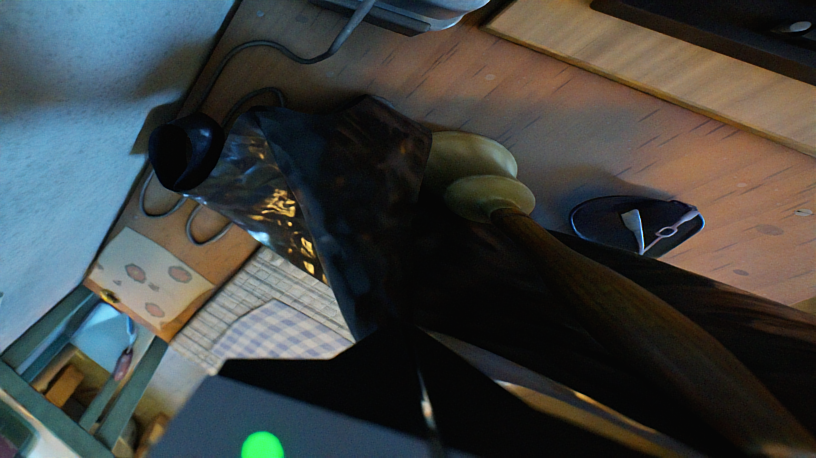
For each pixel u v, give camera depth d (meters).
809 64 0.115
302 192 0.119
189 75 0.244
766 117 0.132
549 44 0.151
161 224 0.319
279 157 0.141
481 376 0.052
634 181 0.165
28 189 0.157
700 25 0.121
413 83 0.189
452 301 0.110
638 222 0.151
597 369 0.075
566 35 0.148
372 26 0.187
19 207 0.162
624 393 0.065
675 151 0.155
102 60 0.137
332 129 0.137
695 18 0.121
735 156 0.147
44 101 0.123
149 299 0.371
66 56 0.117
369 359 0.057
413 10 0.149
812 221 0.145
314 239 0.111
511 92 0.172
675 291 0.105
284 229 0.237
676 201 0.152
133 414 2.195
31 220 0.183
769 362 0.073
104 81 0.149
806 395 0.064
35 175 0.154
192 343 0.348
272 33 0.212
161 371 1.850
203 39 0.218
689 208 0.147
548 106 0.168
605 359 0.081
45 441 0.299
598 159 0.167
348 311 0.086
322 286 0.252
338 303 0.091
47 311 0.387
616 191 0.169
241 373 0.050
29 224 0.185
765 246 0.154
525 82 0.168
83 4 0.107
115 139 0.207
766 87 0.130
